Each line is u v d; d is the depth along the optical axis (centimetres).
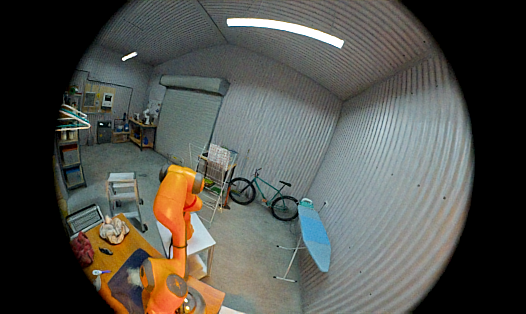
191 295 27.1
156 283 14.4
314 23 86.0
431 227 21.9
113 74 141.2
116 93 185.1
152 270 16.8
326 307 57.0
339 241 104.9
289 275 131.8
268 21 65.9
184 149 308.7
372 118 116.1
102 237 24.0
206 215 198.2
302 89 236.1
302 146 262.3
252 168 290.9
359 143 137.4
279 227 238.5
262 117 263.1
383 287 30.1
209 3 90.9
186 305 21.3
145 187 176.9
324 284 83.4
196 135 293.6
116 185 90.5
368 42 64.7
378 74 93.4
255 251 162.7
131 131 295.3
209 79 225.6
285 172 279.2
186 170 46.3
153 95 300.9
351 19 52.1
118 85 177.3
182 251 30.0
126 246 33.7
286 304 86.2
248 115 266.4
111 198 71.8
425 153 40.0
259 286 106.7
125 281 16.7
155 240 104.9
